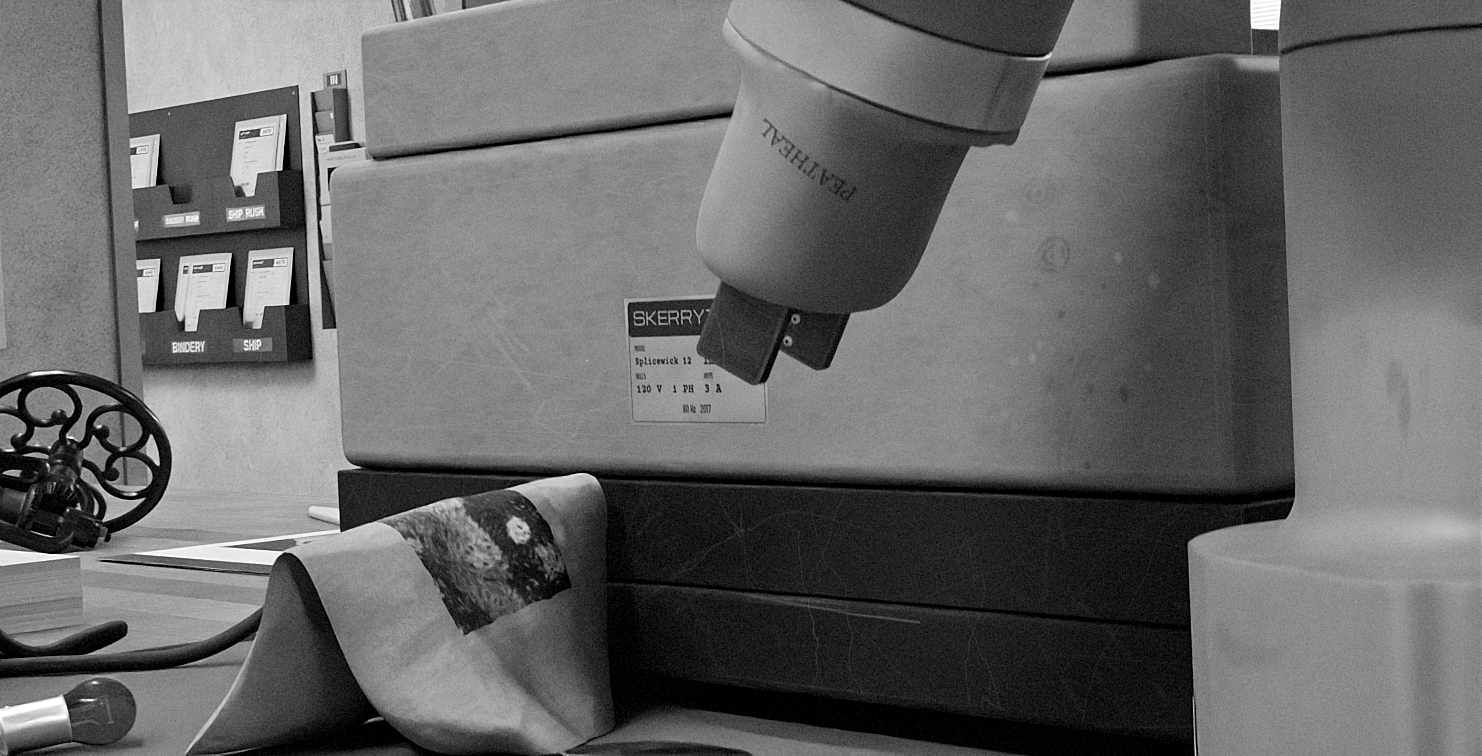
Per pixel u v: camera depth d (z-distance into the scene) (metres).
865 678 0.786
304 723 0.813
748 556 0.823
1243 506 0.675
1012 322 0.732
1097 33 0.703
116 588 1.349
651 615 0.861
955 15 0.580
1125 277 0.700
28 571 1.176
